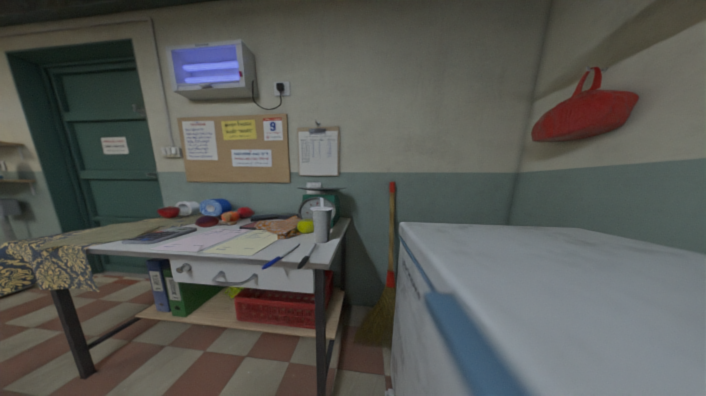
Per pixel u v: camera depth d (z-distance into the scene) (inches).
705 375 4.05
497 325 5.48
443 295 7.63
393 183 31.72
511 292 7.12
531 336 5.05
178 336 30.42
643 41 16.57
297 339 30.08
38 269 18.39
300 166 33.57
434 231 16.32
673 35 14.94
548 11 25.46
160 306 29.86
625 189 17.38
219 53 28.78
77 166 45.89
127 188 46.63
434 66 28.42
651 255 11.13
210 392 22.36
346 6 28.28
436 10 26.99
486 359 4.84
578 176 21.28
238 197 37.05
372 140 31.70
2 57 37.36
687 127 14.12
